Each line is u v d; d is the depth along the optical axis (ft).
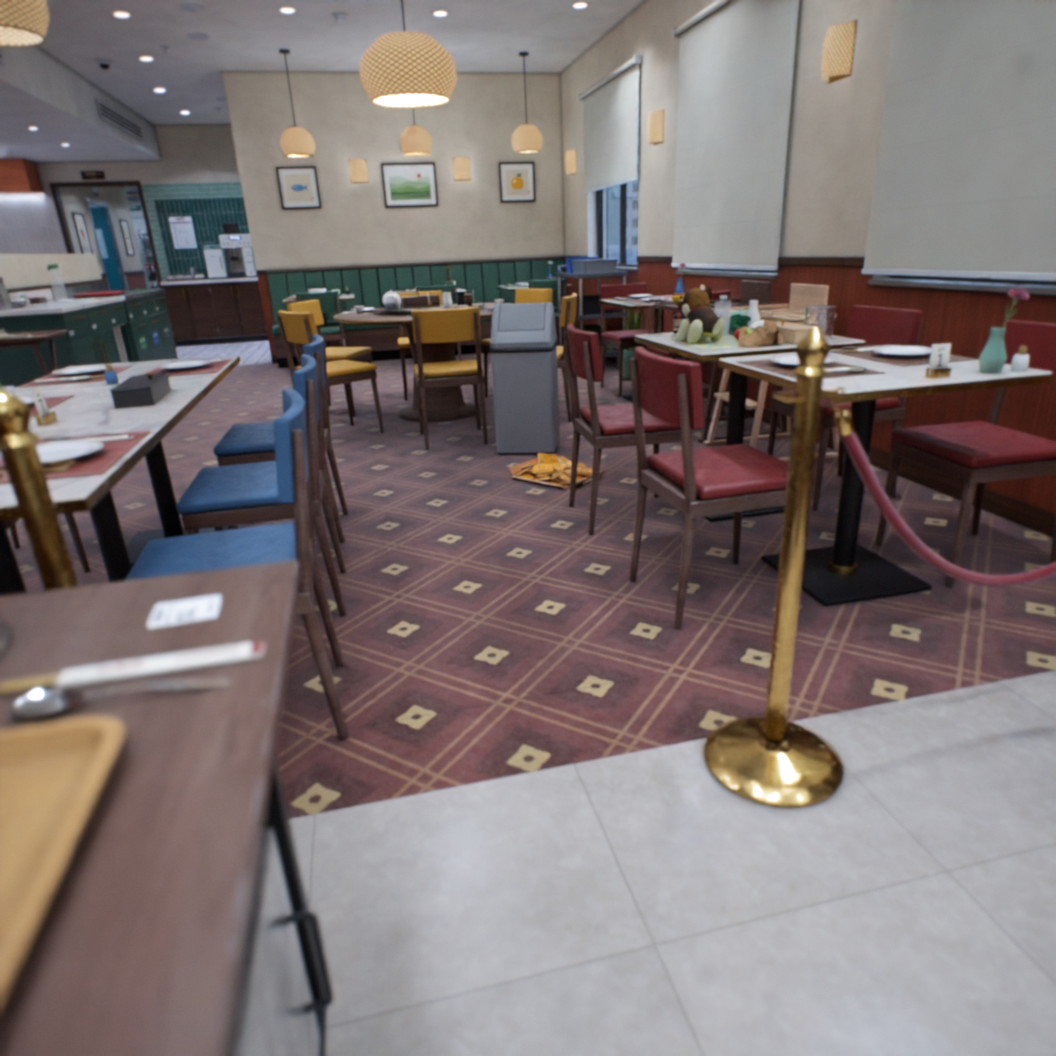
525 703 6.451
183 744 2.012
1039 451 7.747
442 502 11.692
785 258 14.335
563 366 16.131
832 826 4.965
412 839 5.013
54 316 14.617
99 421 6.570
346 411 18.802
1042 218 8.901
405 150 23.772
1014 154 9.166
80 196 36.666
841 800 5.189
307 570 5.478
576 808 5.224
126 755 1.978
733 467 7.597
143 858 1.633
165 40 20.757
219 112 31.192
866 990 3.882
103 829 1.722
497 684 6.750
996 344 6.835
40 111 22.229
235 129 25.002
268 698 2.205
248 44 21.500
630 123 20.837
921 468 11.493
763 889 4.509
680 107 17.765
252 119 25.014
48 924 1.479
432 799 5.370
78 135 26.580
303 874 4.768
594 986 3.966
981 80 9.501
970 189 9.871
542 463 12.856
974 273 9.939
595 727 6.089
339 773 5.682
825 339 4.377
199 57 22.641
